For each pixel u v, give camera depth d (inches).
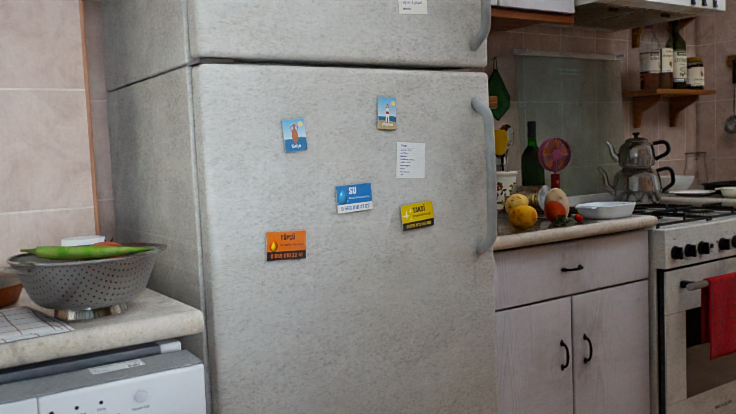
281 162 55.05
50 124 60.00
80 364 40.28
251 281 54.06
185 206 55.88
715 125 126.71
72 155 61.05
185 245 56.57
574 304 79.21
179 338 59.49
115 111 69.64
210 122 51.81
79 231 61.60
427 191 62.99
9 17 58.00
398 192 61.26
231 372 53.46
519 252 74.21
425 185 62.84
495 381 68.43
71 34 60.63
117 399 37.65
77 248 43.48
